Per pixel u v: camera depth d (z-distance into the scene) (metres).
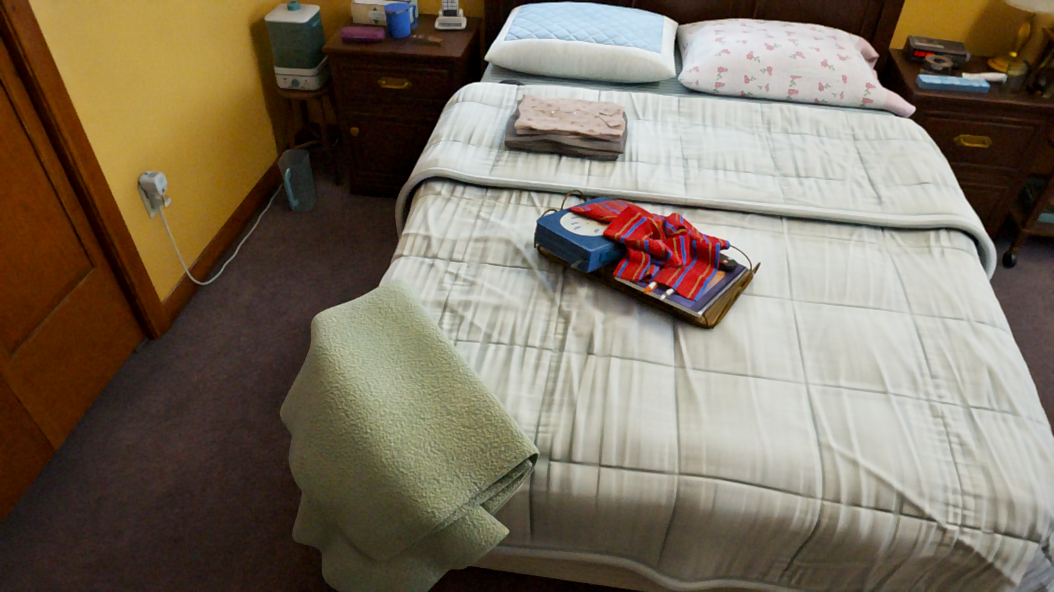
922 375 1.322
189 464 1.869
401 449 1.160
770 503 1.145
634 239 1.453
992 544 1.134
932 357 1.353
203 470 1.856
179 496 1.795
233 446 1.916
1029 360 2.189
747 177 1.771
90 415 1.987
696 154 1.856
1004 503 1.145
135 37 1.962
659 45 2.211
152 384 2.078
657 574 1.267
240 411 2.007
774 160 1.844
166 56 2.110
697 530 1.181
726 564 1.245
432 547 1.220
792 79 2.148
